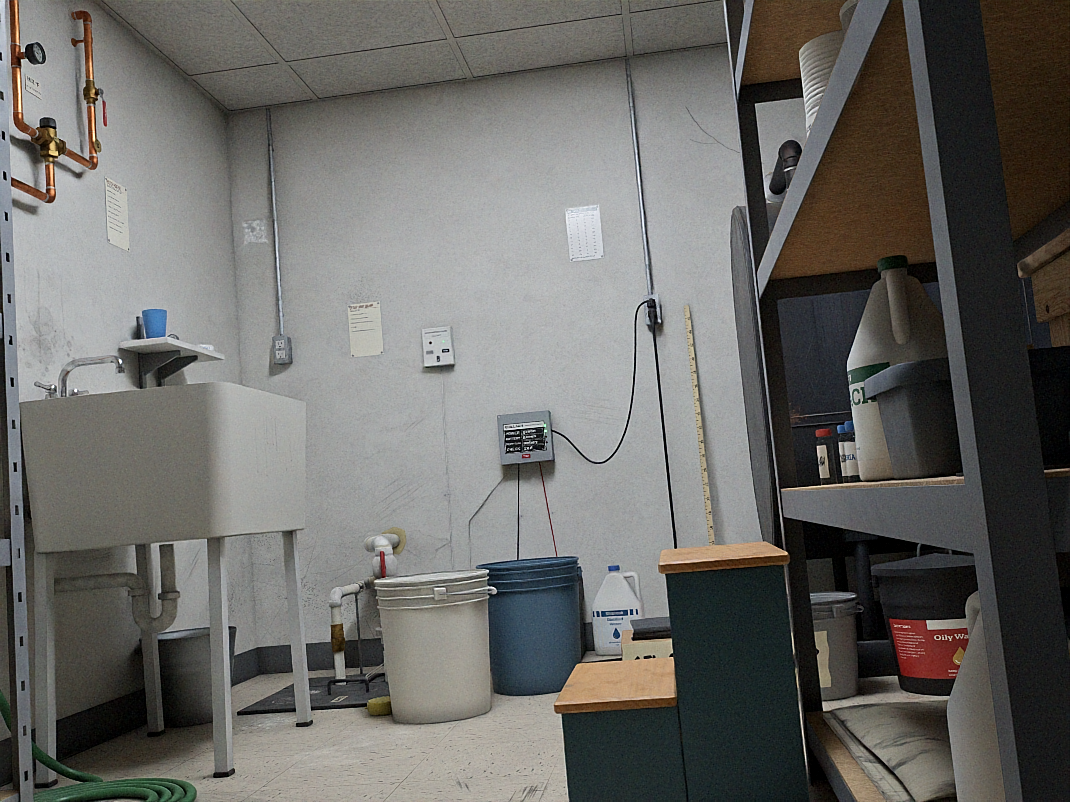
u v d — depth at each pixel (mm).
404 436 3930
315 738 2636
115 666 2945
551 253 3923
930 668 2496
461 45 3722
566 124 3961
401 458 3923
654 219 3885
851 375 1423
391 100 4058
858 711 1736
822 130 1099
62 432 2405
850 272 1947
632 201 3902
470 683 2730
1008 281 658
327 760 2377
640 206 3864
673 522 3664
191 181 3759
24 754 1808
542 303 3909
